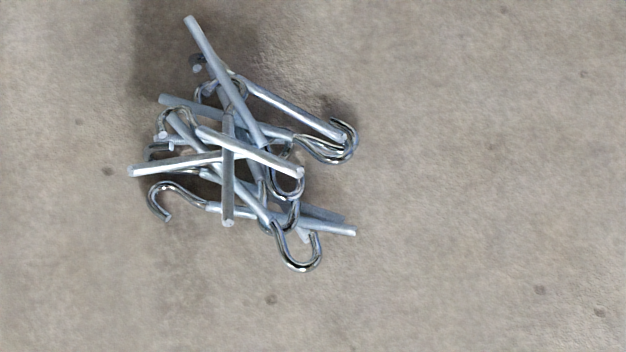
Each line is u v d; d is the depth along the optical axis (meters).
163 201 0.788
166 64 0.825
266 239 0.778
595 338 0.754
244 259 0.773
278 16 0.839
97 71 0.823
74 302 0.762
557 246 0.777
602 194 0.790
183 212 0.785
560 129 0.808
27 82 0.819
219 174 0.771
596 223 0.783
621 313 0.760
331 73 0.823
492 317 0.759
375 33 0.834
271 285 0.767
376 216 0.784
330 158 0.763
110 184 0.792
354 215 0.784
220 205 0.778
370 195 0.790
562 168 0.797
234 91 0.778
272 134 0.779
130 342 0.753
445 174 0.795
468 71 0.824
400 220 0.783
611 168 0.797
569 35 0.835
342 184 0.792
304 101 0.815
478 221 0.783
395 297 0.764
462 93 0.817
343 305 0.762
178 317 0.759
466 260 0.773
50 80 0.820
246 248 0.776
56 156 0.799
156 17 0.838
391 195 0.790
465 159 0.799
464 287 0.766
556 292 0.765
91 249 0.775
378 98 0.816
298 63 0.825
